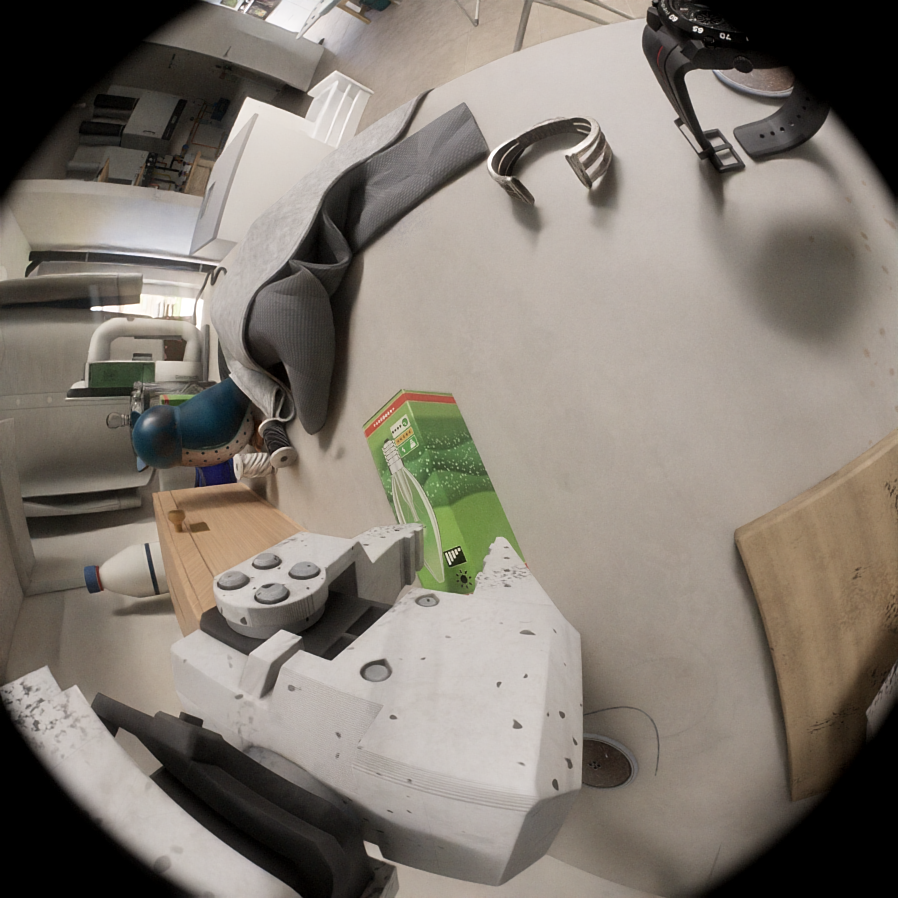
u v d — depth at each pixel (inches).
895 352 2.19
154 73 64.23
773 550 3.42
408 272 8.22
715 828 3.37
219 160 46.57
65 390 19.63
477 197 6.71
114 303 25.48
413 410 6.40
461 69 45.52
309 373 9.32
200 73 78.86
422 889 5.13
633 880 4.23
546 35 33.05
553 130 5.09
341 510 10.78
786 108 2.07
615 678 5.45
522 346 6.41
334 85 39.65
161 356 26.57
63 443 20.13
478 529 6.13
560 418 6.05
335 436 10.70
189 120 100.70
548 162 5.53
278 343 8.82
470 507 6.26
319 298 8.84
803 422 3.43
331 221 8.51
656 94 3.76
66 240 66.13
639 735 5.02
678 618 4.76
